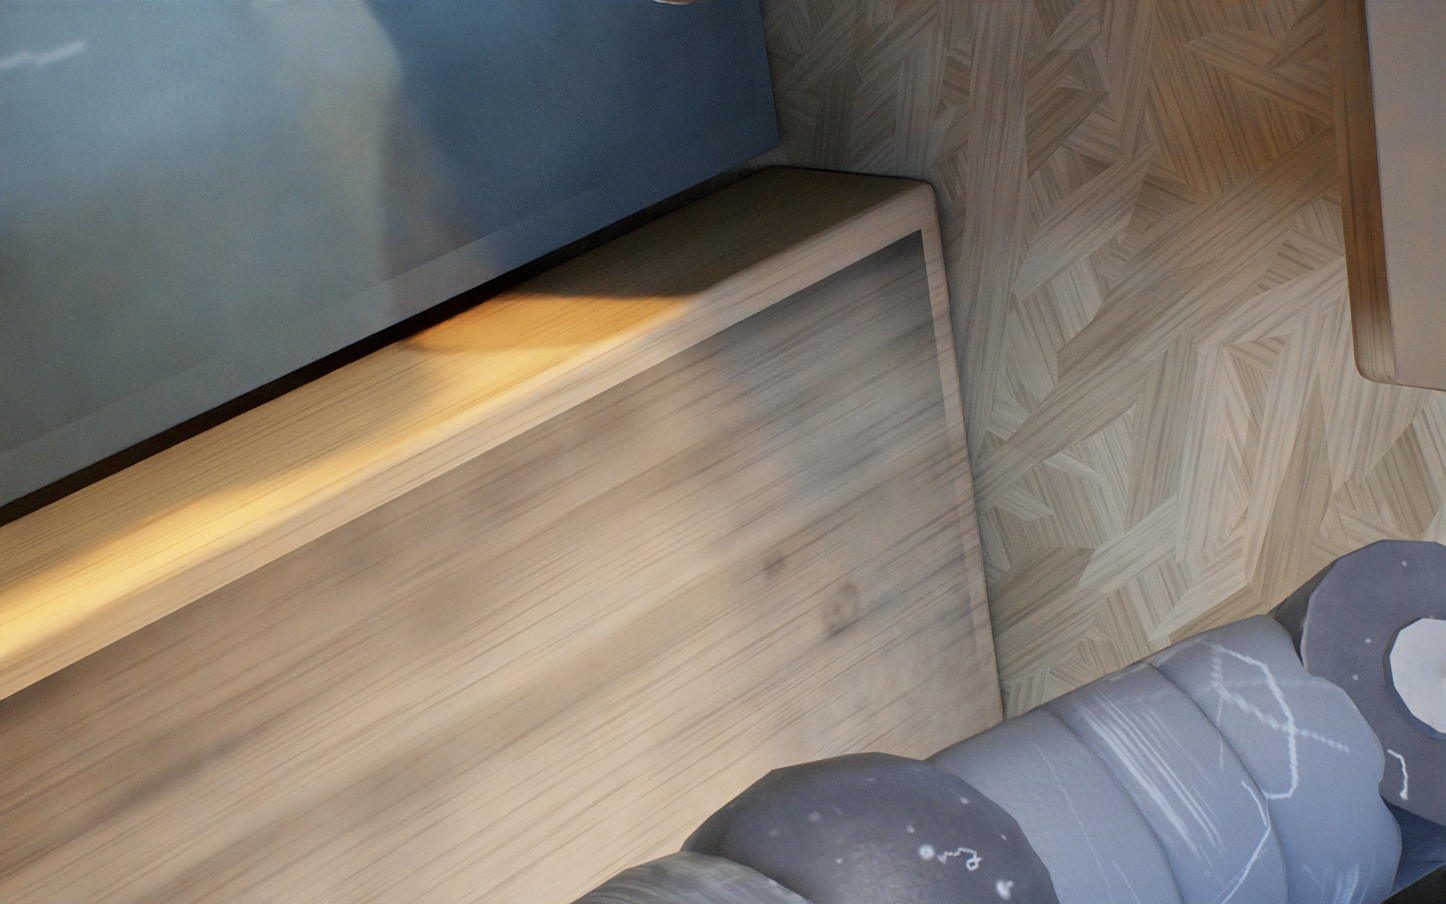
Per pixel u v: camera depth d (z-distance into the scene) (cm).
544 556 58.8
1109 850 16.2
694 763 62.7
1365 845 17.0
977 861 15.8
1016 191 64.9
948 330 66.8
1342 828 16.9
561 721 59.8
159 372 56.8
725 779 63.5
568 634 59.6
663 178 65.7
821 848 15.7
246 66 57.4
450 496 56.8
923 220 65.7
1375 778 17.0
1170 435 64.6
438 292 61.5
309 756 55.2
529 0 62.3
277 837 55.0
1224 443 63.8
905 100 66.0
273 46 57.7
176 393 57.2
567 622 59.5
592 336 59.8
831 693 65.5
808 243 63.3
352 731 55.9
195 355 57.4
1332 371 61.4
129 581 52.0
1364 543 62.4
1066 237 64.5
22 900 51.1
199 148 56.8
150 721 52.5
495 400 57.5
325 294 59.4
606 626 60.3
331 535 54.9
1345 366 61.2
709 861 15.7
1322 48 58.9
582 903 15.6
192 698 53.1
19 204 54.2
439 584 56.9
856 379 64.8
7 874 50.8
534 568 58.7
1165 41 61.2
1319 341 61.4
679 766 62.4
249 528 53.6
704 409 61.5
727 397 62.0
